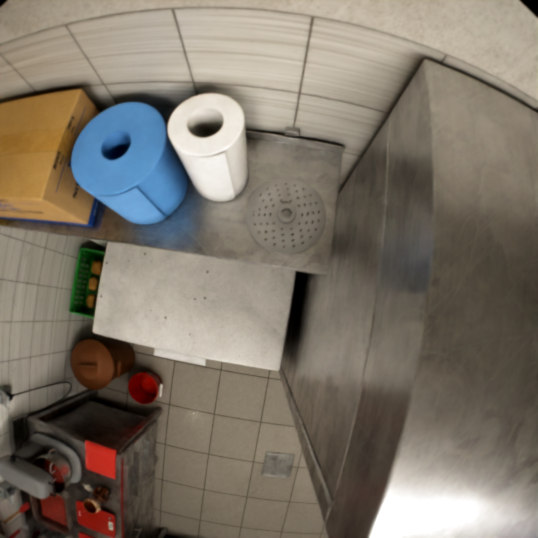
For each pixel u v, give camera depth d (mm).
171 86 560
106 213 705
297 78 499
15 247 1266
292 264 697
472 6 235
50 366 1686
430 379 305
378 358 425
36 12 299
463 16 259
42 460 1223
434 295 312
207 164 513
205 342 1443
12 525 1070
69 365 1924
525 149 331
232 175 597
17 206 544
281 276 1469
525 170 328
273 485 2192
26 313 1420
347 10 320
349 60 424
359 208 663
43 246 1506
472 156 327
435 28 302
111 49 435
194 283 1464
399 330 373
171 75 523
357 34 362
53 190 513
